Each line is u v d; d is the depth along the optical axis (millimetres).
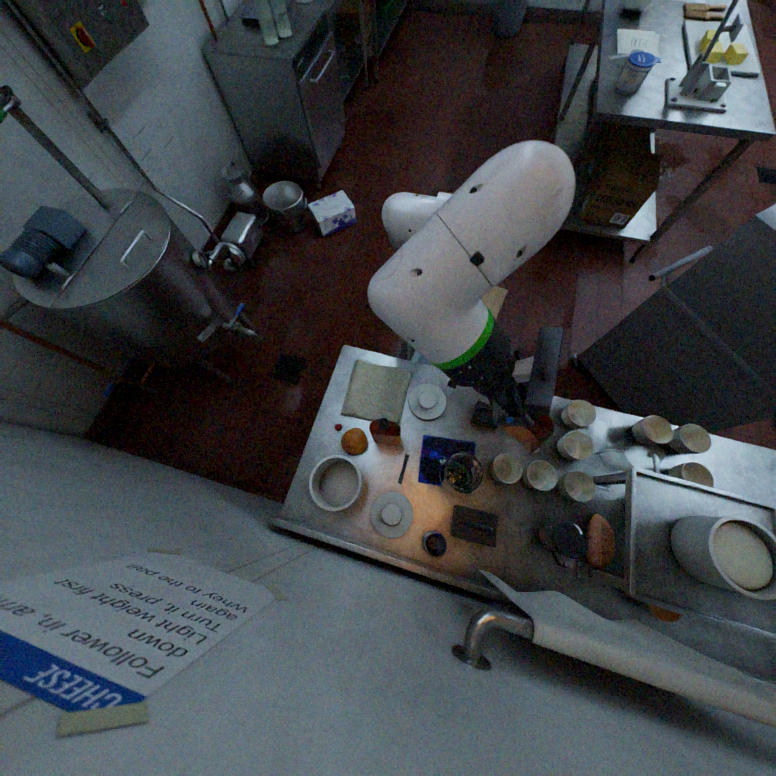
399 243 749
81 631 260
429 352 381
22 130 1273
